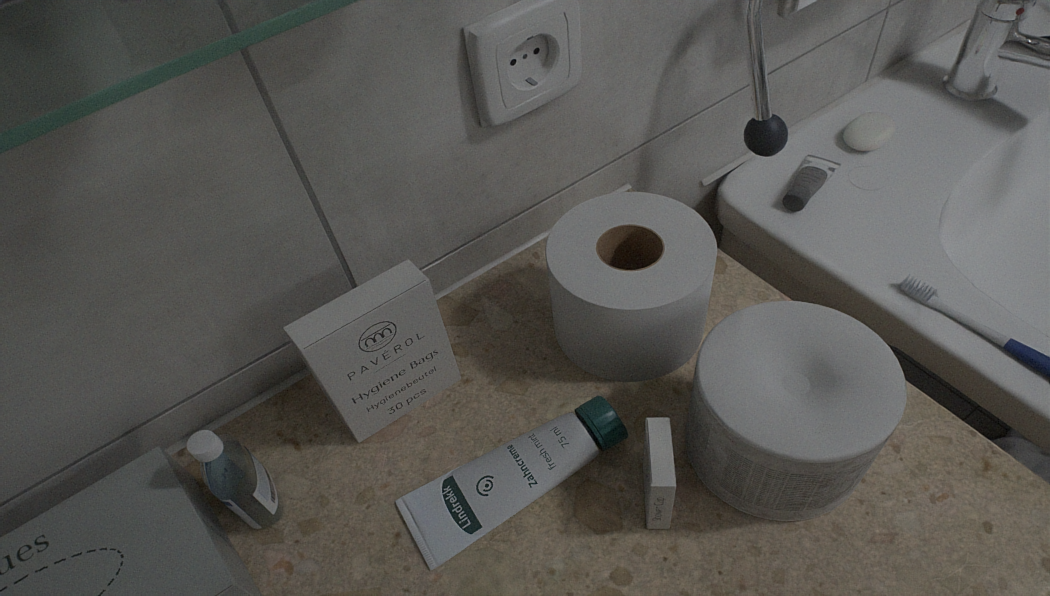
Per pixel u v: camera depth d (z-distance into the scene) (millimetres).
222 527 509
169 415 531
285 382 580
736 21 633
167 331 483
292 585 483
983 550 463
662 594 462
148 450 541
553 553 483
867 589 454
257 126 428
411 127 495
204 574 439
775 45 691
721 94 689
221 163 429
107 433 507
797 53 723
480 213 592
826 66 772
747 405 432
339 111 454
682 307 496
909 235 705
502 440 536
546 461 496
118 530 461
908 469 500
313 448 544
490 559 484
